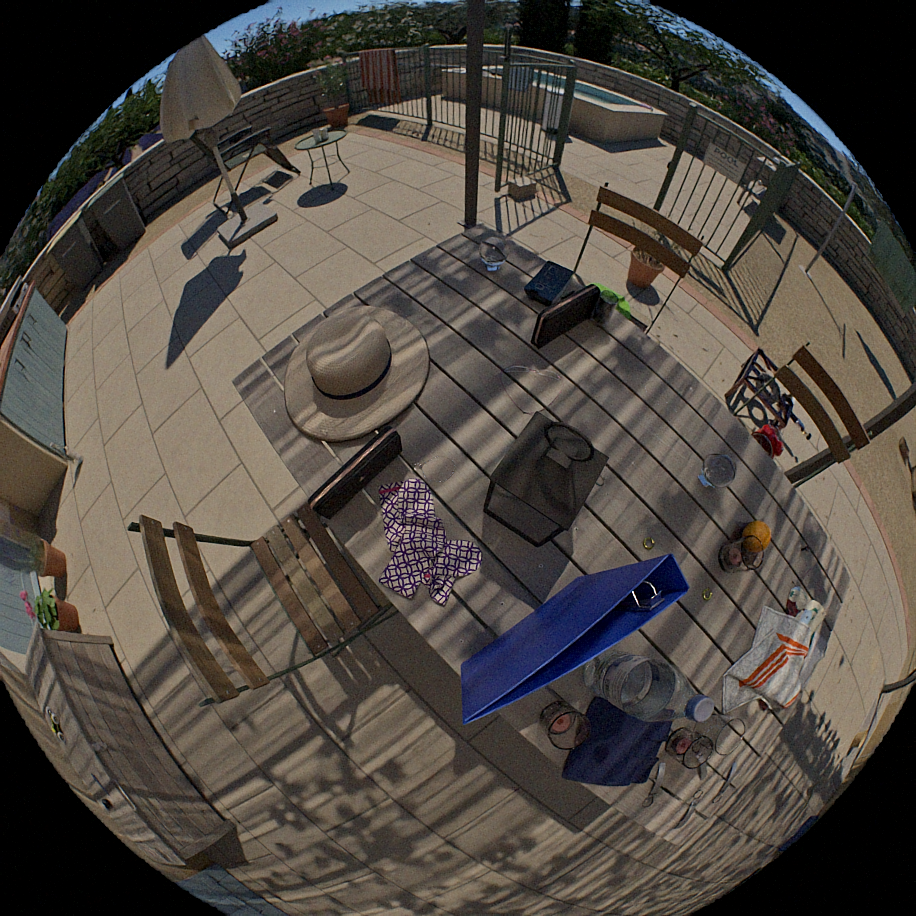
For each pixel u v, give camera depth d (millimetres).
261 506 1433
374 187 2330
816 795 622
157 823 485
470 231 974
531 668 311
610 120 2564
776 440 910
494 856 902
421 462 710
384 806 1003
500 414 747
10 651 449
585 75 3287
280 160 2402
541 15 3149
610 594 363
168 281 2048
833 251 2482
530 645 397
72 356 1866
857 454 1539
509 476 482
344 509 677
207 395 1639
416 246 2005
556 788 1032
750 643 566
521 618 609
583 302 745
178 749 1002
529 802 1011
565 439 480
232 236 2089
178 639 476
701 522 664
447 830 962
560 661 340
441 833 956
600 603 359
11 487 1022
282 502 1443
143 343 1816
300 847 873
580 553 648
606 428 738
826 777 683
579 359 800
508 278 894
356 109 3490
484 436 730
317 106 3061
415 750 1104
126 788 515
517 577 636
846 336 1991
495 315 843
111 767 538
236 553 1359
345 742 1106
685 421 747
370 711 1157
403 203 2213
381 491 688
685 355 1730
